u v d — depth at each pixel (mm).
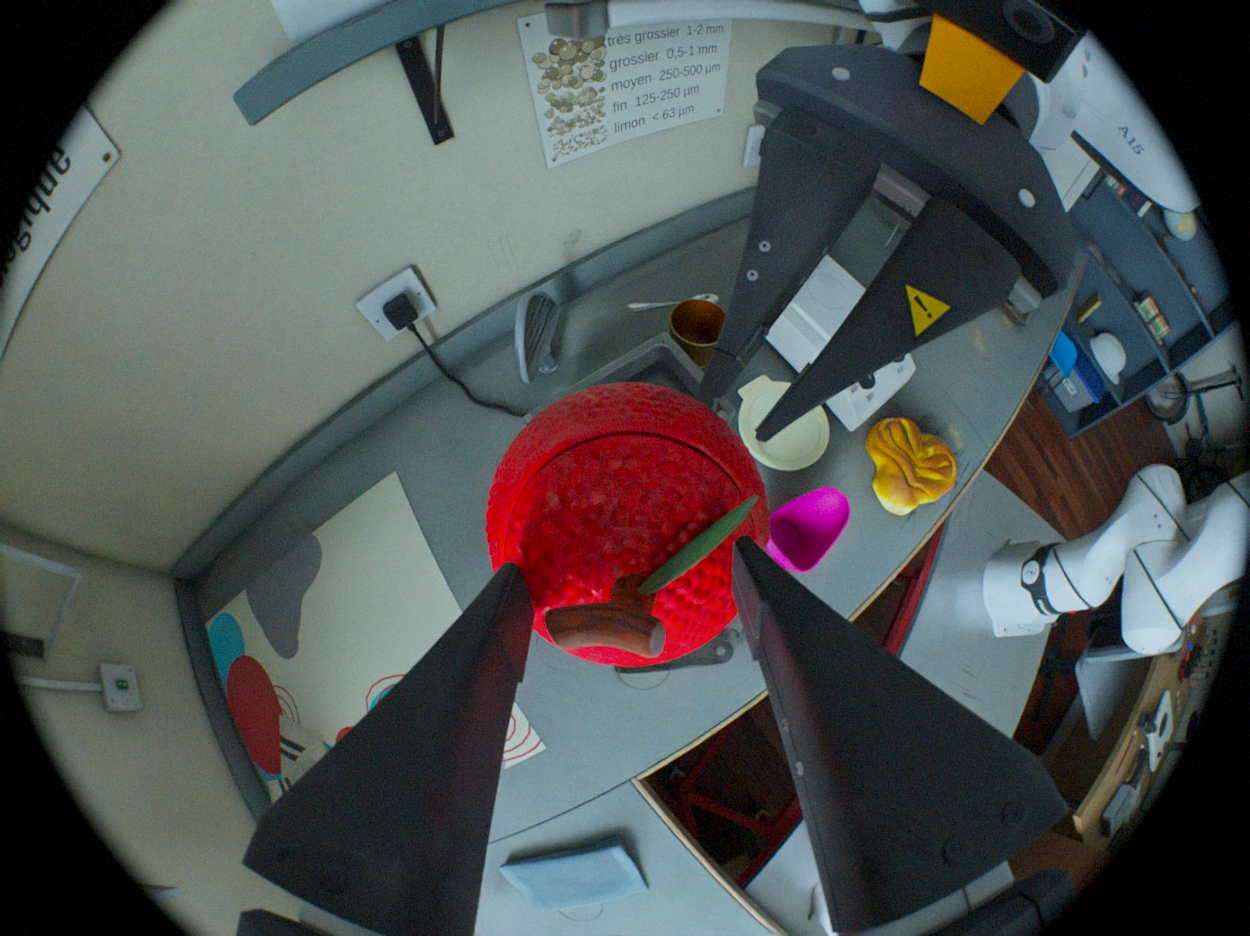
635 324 609
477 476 541
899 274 86
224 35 90
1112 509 1185
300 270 333
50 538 192
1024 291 76
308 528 530
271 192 244
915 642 495
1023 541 521
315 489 552
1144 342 783
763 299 103
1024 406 1447
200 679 402
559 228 519
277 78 83
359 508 534
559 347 604
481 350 613
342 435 556
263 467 498
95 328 167
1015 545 491
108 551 313
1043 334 574
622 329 608
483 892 334
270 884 235
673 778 1015
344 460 566
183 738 299
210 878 153
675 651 121
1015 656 452
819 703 55
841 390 99
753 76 414
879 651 60
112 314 179
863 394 492
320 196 285
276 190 246
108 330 184
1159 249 429
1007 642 464
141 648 315
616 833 370
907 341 88
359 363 494
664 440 114
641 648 82
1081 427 1252
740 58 377
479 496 531
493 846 365
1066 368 1014
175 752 266
